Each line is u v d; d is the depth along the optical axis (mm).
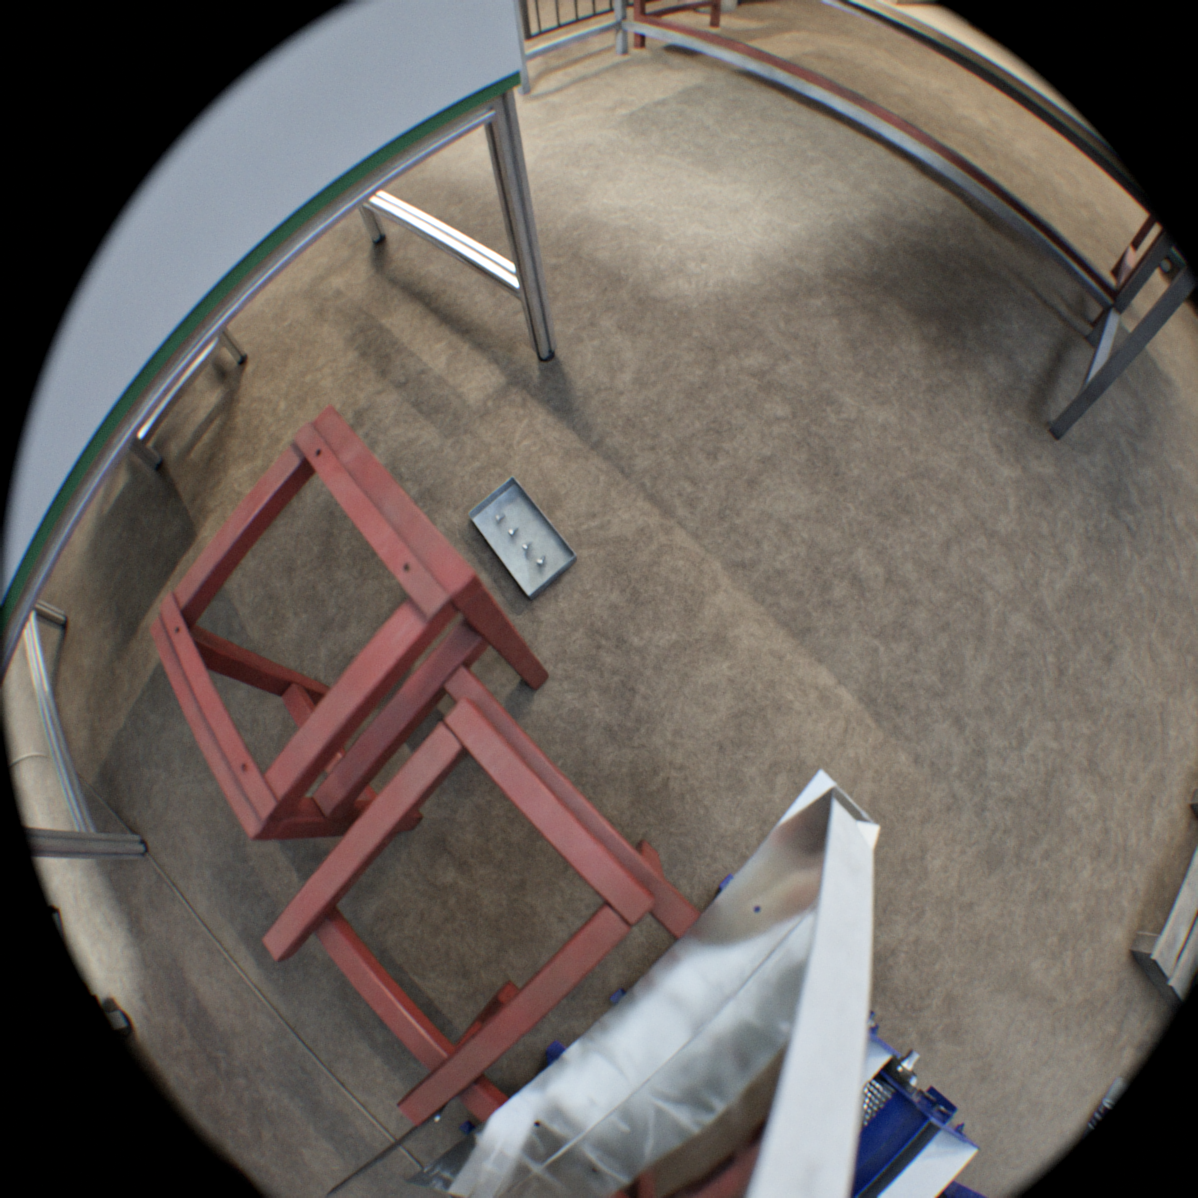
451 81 534
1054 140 1825
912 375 1276
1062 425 1193
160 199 340
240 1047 867
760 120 1600
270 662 866
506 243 1397
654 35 1589
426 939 965
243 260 508
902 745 1053
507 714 701
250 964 928
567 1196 422
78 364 369
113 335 396
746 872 646
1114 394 1303
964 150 1641
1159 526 1185
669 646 1106
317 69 378
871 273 1371
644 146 1531
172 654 571
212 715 547
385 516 611
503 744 647
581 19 1836
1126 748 1031
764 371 1267
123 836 905
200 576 597
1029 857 983
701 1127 391
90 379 398
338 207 588
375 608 1129
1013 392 1277
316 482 1209
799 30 1958
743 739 1062
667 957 621
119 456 513
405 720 693
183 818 1005
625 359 1276
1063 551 1158
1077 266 1212
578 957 586
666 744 1061
